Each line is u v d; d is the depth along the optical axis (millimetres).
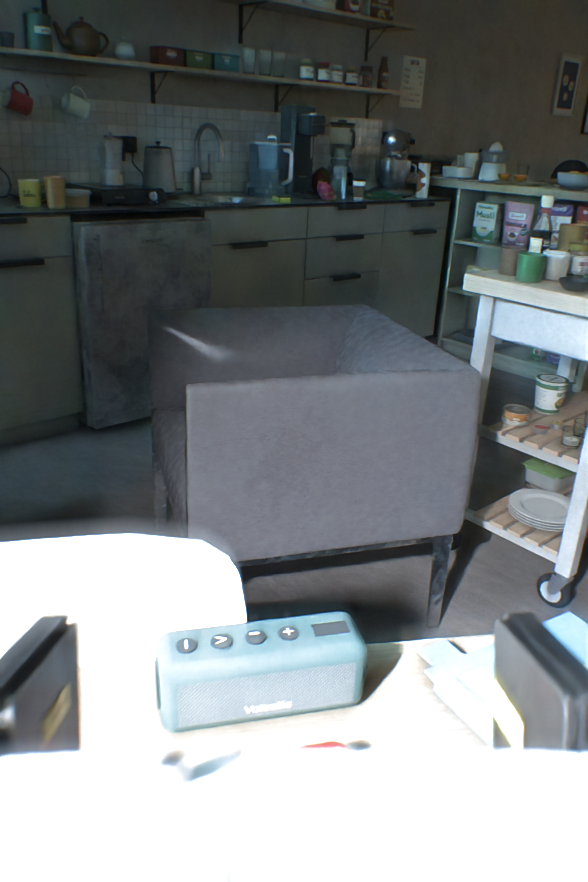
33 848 64
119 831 66
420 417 1612
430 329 4330
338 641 579
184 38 3312
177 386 2055
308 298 3574
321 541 1669
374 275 3841
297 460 1560
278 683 564
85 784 76
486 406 3521
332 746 509
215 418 1469
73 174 3170
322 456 1575
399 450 1628
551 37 5121
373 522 1690
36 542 713
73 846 64
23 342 2677
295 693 573
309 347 2066
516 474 2813
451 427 1647
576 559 1927
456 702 598
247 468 1533
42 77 2962
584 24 5333
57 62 2981
